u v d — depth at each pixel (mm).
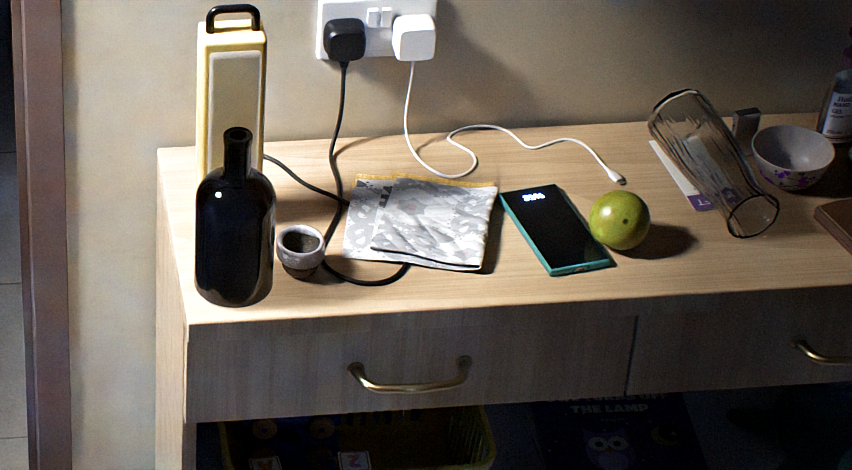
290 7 2768
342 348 2650
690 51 2860
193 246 2696
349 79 2838
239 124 2637
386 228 2701
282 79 2828
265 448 2930
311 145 2863
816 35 2863
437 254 2662
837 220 2705
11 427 3737
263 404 2689
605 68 2863
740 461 3040
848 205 2729
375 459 3040
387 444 3063
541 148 2857
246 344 2633
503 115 2891
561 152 2850
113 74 2801
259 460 2861
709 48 2860
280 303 2609
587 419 3015
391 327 2612
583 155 2844
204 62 2584
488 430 2871
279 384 2673
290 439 2938
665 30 2838
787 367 2731
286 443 2935
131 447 3162
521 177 2807
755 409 3079
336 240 2705
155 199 2918
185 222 2734
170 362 2833
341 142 2868
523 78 2861
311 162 2833
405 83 2849
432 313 2605
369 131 2887
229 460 2827
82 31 2761
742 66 2881
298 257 2611
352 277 2648
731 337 2695
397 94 2857
